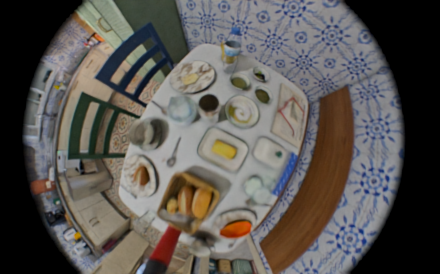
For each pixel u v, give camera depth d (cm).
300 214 33.0
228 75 35.4
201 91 34.8
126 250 49.4
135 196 31.3
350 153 18.4
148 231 97.3
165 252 15.2
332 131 34.4
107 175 95.1
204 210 24.6
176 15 34.0
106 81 21.1
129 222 96.1
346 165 19.2
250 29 37.1
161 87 35.0
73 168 43.4
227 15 31.3
